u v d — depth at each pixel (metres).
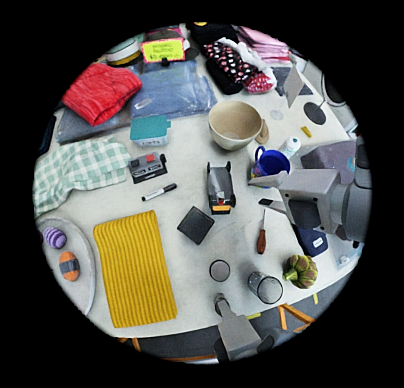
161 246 0.445
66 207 0.496
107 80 0.562
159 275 0.402
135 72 0.676
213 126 0.546
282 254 0.449
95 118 0.501
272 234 0.470
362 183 0.135
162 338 0.931
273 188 0.522
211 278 0.429
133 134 0.518
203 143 0.583
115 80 0.546
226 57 0.627
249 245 0.459
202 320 0.390
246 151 0.572
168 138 0.591
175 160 0.558
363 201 0.130
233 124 0.577
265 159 0.490
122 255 0.419
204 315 0.394
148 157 0.487
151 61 0.656
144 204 0.502
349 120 1.271
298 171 0.235
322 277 0.422
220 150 0.573
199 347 0.912
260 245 0.436
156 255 0.419
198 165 0.551
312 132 0.611
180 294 0.413
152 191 0.517
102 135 0.601
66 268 0.352
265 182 0.272
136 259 0.416
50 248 0.413
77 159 0.496
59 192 0.468
